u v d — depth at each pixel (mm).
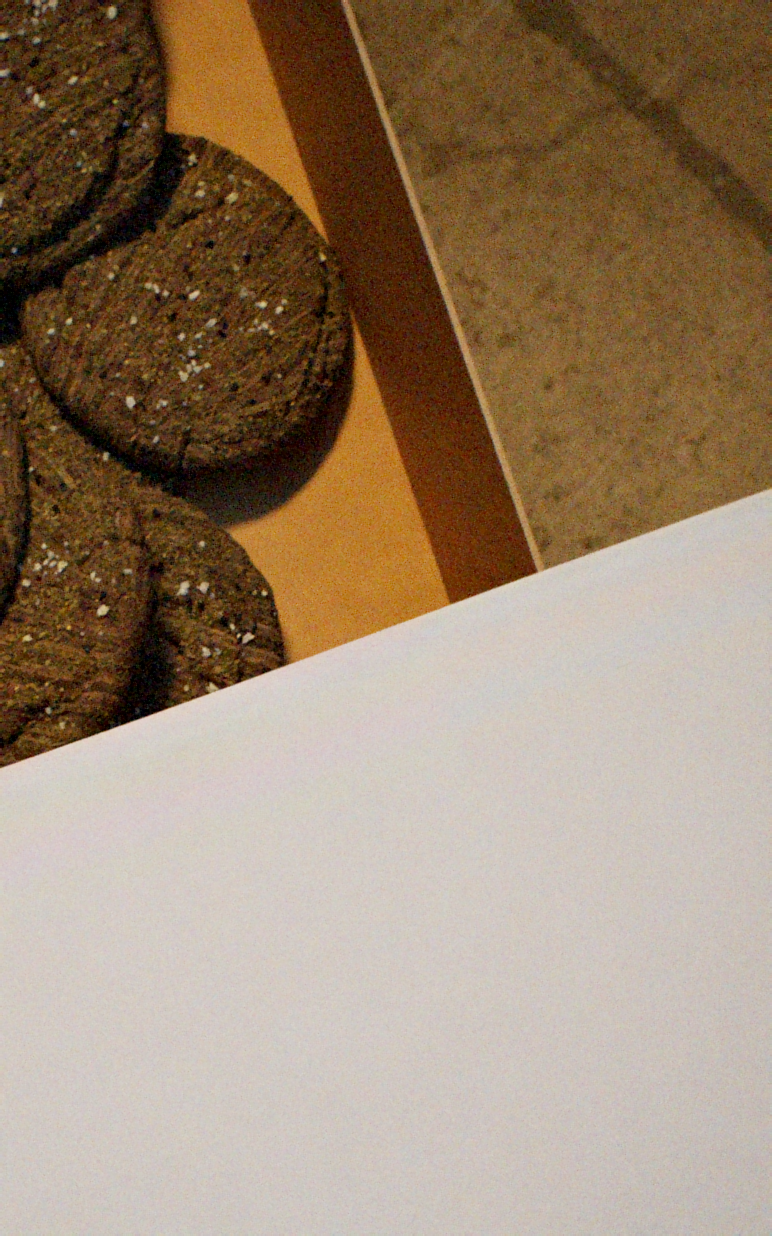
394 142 782
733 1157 442
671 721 448
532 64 909
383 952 442
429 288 785
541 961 443
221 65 902
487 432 767
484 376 887
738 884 447
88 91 850
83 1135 436
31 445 831
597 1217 440
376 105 786
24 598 818
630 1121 442
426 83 906
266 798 443
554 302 892
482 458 780
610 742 447
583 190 900
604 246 897
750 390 888
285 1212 437
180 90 899
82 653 811
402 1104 440
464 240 896
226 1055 439
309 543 868
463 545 828
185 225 867
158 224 865
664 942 445
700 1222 441
